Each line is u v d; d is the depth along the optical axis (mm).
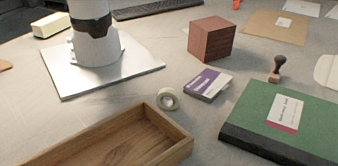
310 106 510
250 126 474
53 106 597
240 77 653
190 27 727
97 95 623
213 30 660
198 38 705
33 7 3834
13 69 752
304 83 617
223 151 461
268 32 860
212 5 1128
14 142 508
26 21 3347
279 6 1092
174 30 926
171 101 562
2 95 645
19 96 637
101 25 654
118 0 1267
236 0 1144
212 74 640
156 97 547
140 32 929
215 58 726
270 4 1115
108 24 672
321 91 587
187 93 603
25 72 733
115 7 1179
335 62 679
